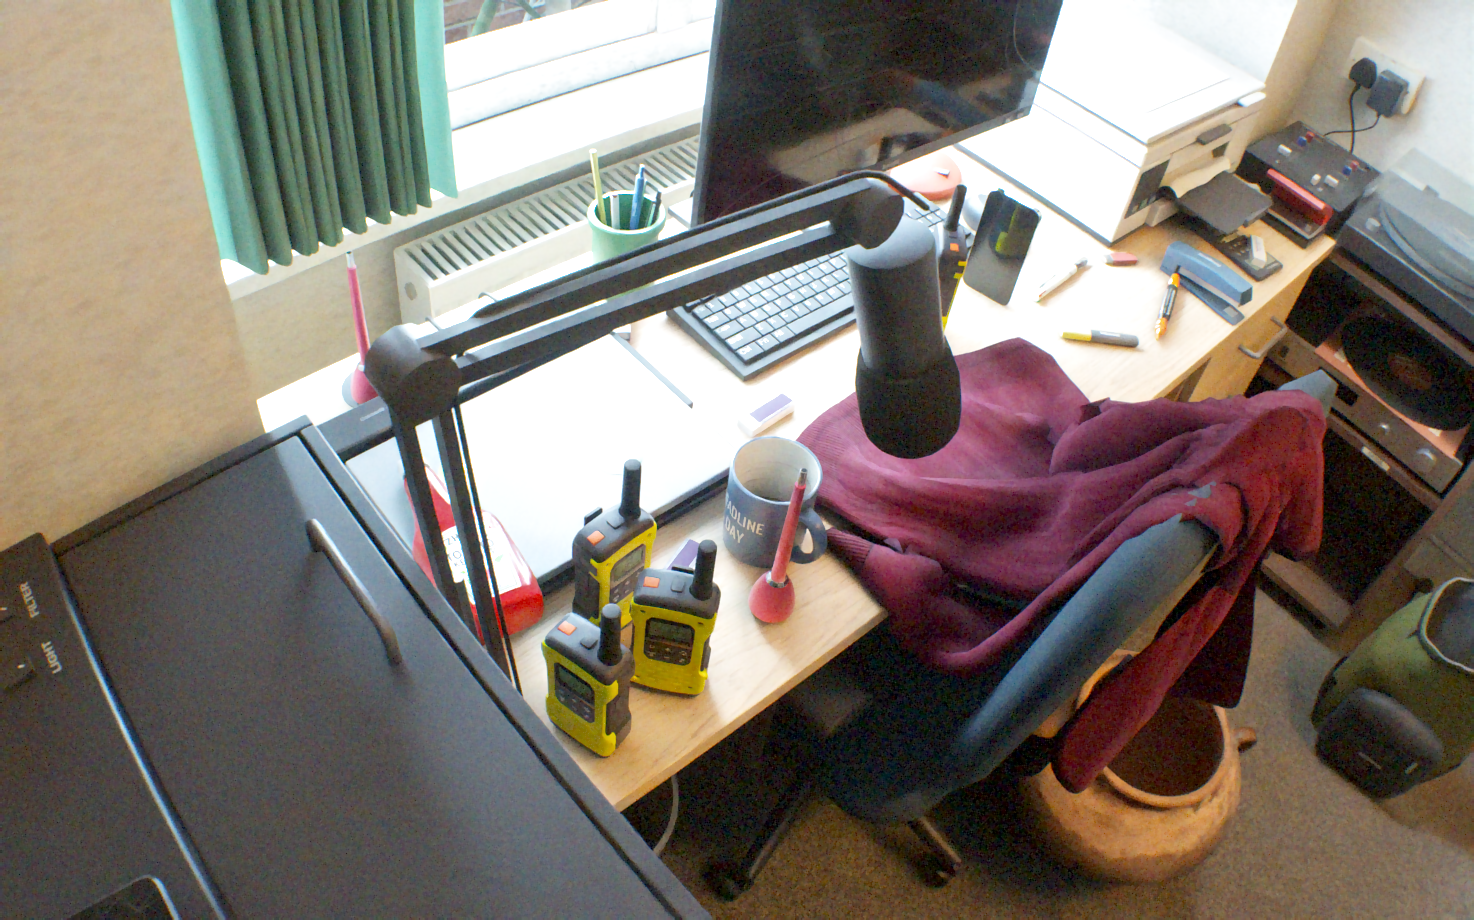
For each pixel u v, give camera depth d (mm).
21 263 470
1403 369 1689
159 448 614
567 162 1332
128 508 577
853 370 1181
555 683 785
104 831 429
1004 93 1168
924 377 565
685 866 1510
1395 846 1610
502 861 470
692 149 1536
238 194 953
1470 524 1921
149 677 505
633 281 502
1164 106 1373
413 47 981
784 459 978
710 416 1107
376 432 992
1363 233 1505
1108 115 1326
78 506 590
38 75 418
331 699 515
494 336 504
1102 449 967
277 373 1337
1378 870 1576
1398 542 1898
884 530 1008
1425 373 1693
